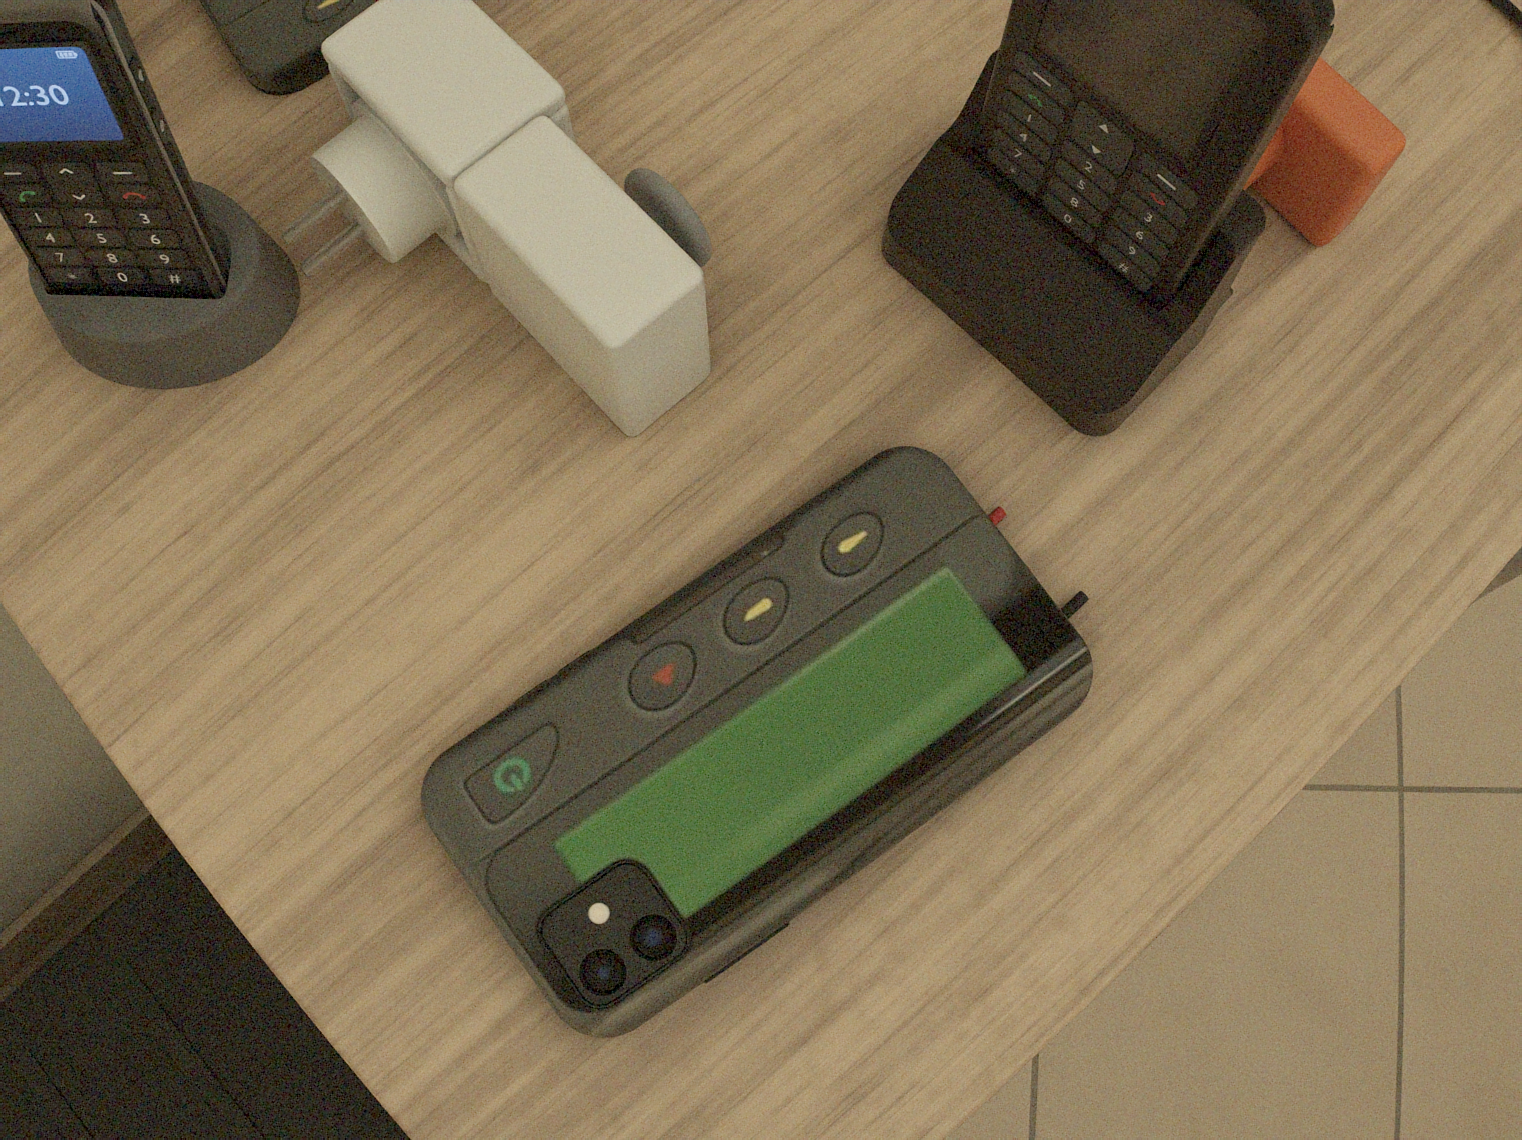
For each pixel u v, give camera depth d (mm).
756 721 370
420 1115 358
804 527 382
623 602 391
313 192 422
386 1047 363
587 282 346
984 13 436
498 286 396
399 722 383
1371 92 431
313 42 422
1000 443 402
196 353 394
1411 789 1223
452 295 413
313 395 406
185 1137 910
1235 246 348
